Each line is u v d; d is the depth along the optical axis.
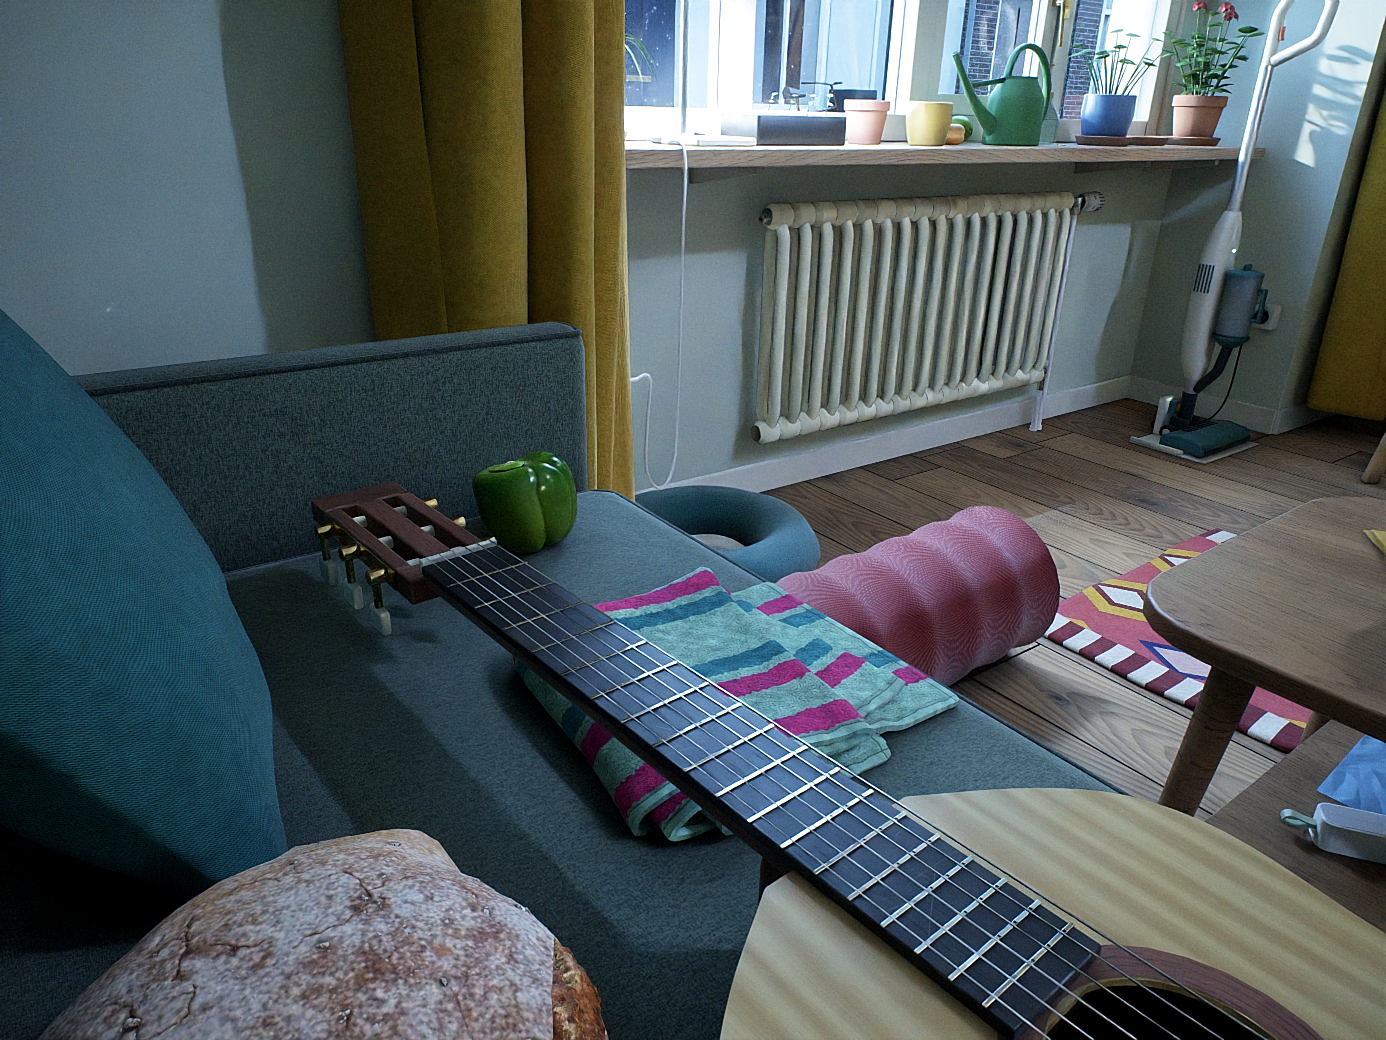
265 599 0.771
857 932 0.353
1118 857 0.392
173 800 0.433
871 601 1.257
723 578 0.827
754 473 2.165
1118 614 1.682
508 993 0.322
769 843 0.389
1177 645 0.802
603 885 0.498
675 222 1.837
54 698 0.396
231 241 0.996
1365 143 2.461
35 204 0.890
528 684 0.645
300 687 0.658
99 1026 0.302
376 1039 0.295
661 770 0.447
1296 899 0.373
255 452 0.823
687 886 0.499
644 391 1.926
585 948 0.460
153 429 0.771
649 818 0.539
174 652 0.446
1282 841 0.907
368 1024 0.298
